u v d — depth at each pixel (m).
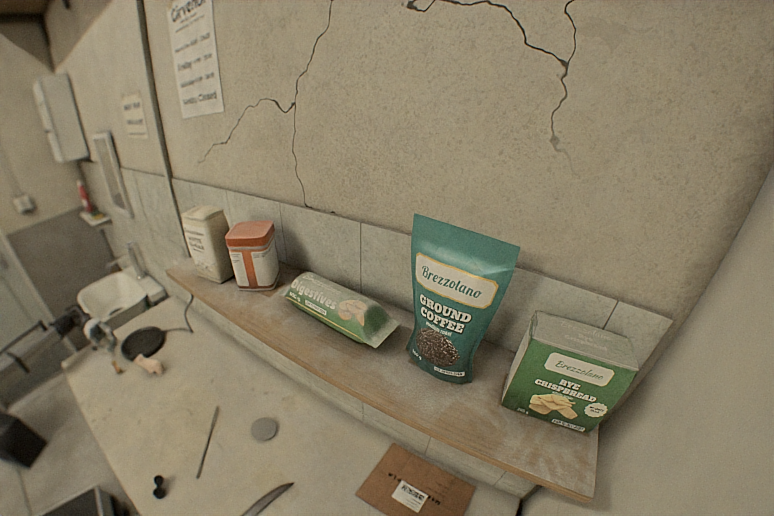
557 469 0.289
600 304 0.348
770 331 0.160
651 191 0.267
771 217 0.181
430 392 0.389
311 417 0.837
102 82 0.848
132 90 0.740
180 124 0.669
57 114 1.074
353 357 0.439
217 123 0.589
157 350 0.996
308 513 0.606
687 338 0.281
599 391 0.287
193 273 0.614
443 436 0.336
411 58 0.339
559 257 0.362
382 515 0.613
